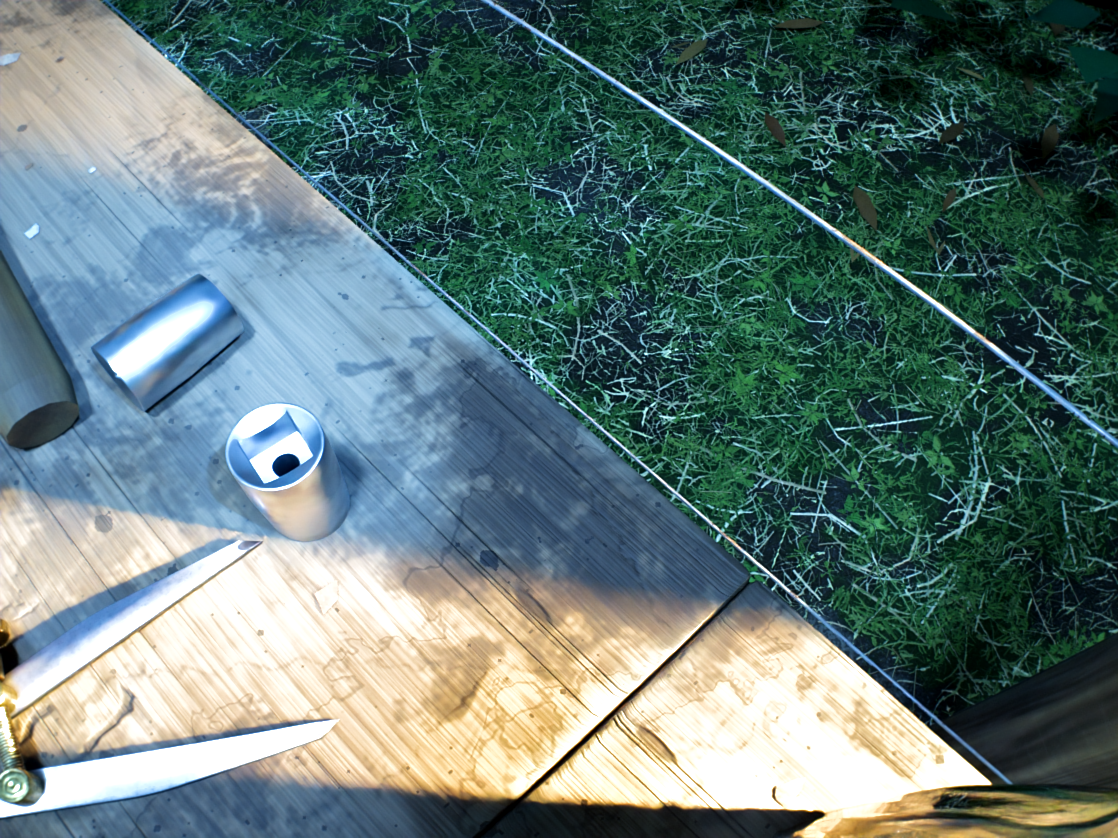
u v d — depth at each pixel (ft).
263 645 0.996
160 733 0.947
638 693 0.987
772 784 0.939
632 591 1.036
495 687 0.982
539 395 1.149
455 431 1.124
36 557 1.034
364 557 1.047
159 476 1.087
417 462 1.104
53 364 1.081
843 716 0.973
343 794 0.925
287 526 1.005
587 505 1.083
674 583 1.041
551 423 1.132
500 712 0.970
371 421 1.128
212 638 0.998
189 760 0.921
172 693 0.968
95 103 1.384
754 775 0.943
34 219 1.272
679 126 1.255
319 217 1.275
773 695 0.983
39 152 1.334
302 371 1.159
